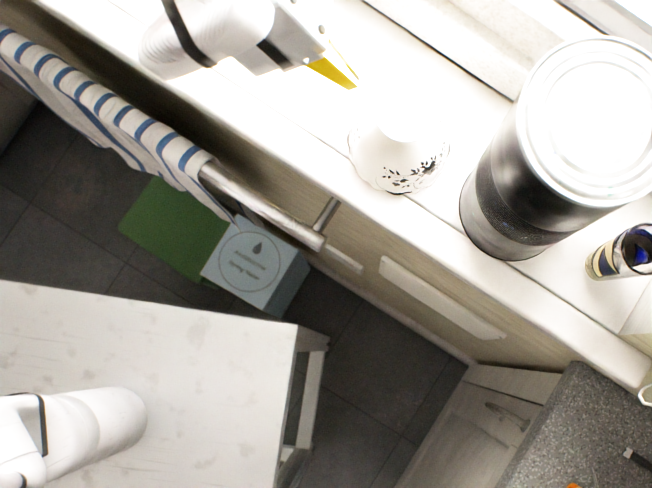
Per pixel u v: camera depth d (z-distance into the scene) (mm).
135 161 844
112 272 1558
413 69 520
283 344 802
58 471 585
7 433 488
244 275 1293
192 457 787
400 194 514
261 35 291
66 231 1551
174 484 784
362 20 518
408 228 516
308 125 511
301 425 1453
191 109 716
